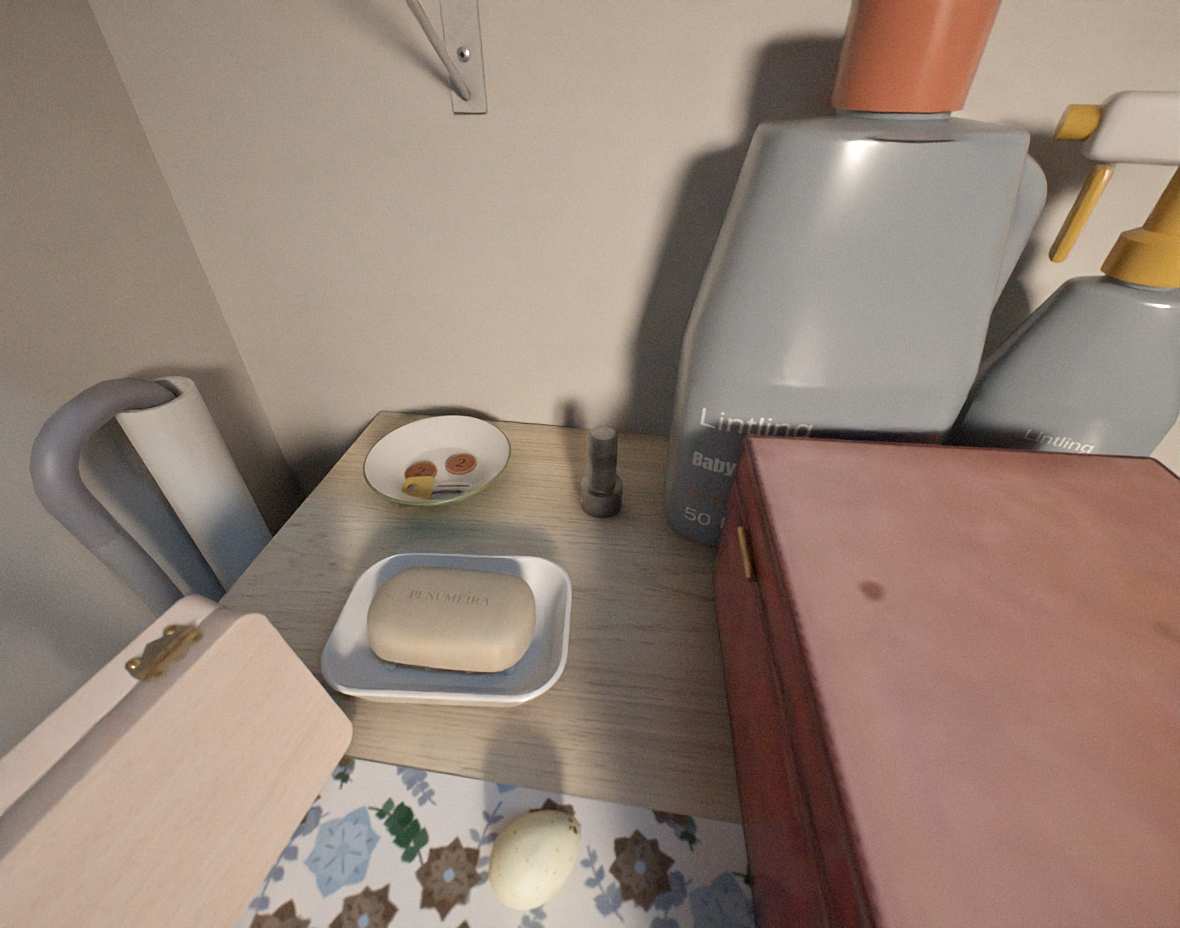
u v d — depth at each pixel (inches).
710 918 7.92
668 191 13.76
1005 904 4.64
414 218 15.16
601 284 15.49
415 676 10.80
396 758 9.76
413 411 19.36
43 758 6.34
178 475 14.83
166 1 12.92
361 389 19.11
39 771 6.25
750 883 8.21
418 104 13.43
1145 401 10.87
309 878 8.31
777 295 10.04
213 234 16.38
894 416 11.15
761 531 8.77
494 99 13.12
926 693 6.18
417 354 17.87
